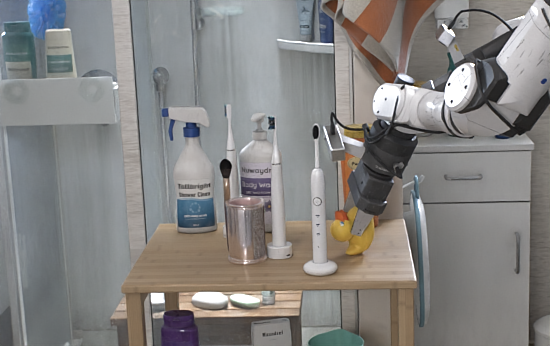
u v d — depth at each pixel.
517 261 3.006
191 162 2.176
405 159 1.910
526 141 2.994
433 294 3.081
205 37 3.224
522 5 3.153
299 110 3.258
